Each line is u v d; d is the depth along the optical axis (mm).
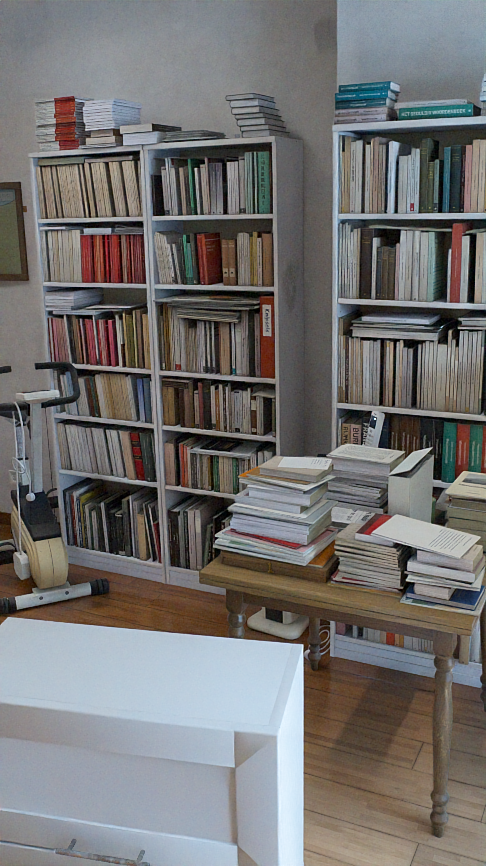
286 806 1745
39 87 3921
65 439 4023
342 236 2843
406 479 2320
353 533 2290
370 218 2777
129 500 3974
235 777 1646
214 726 1622
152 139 3376
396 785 2534
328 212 3451
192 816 1697
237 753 1622
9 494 4686
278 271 3303
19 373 4425
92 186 3604
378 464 2595
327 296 3548
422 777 2566
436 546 2145
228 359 3510
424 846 2282
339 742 2751
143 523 3937
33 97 3950
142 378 3750
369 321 2875
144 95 3688
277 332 3364
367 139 2976
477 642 2998
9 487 4672
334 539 2488
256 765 1620
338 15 2940
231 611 2443
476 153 2580
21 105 3992
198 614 3652
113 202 3600
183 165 3499
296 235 3436
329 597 2207
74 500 4101
